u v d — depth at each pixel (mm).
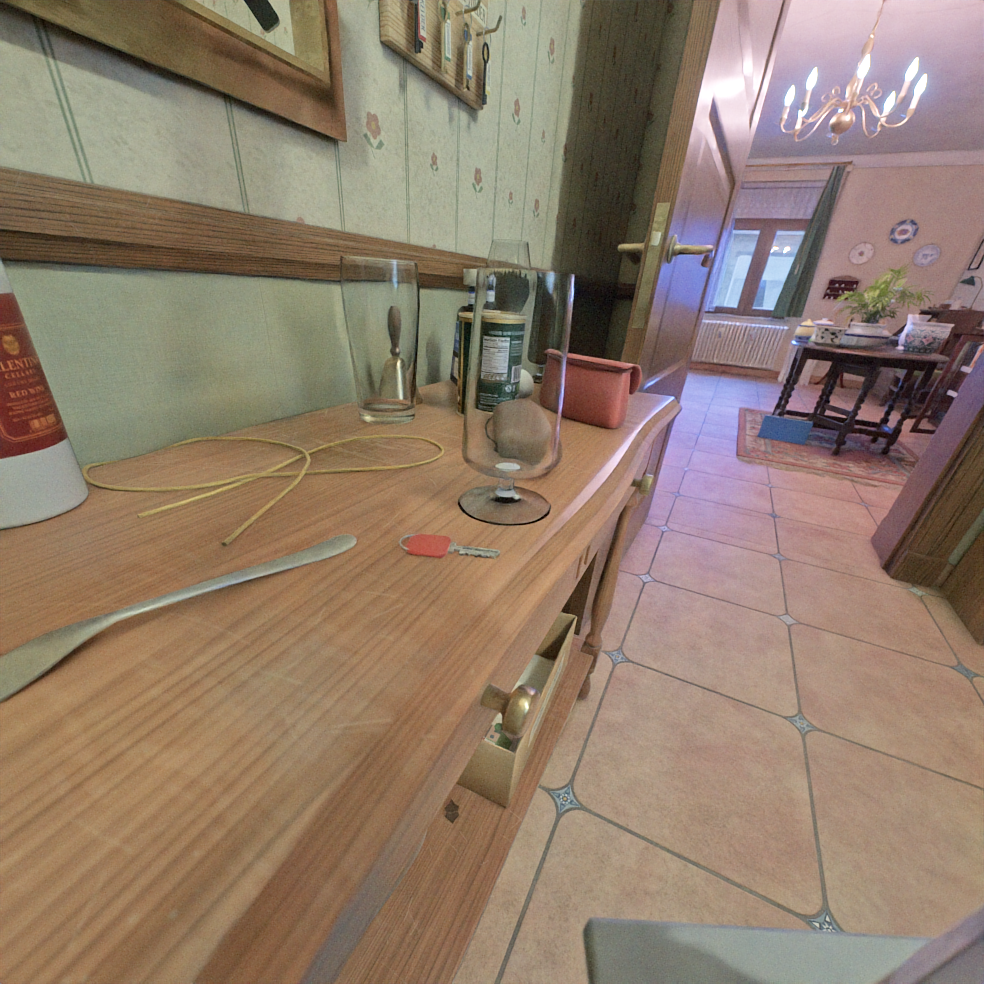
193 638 196
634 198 1589
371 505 323
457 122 677
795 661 1281
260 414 521
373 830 144
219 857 124
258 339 493
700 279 1332
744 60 978
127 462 364
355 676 183
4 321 237
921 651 1354
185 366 434
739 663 1259
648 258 838
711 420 3878
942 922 747
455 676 198
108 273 363
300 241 489
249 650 192
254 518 290
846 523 2148
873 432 3169
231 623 206
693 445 3162
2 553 243
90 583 225
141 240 365
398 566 256
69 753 147
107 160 343
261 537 274
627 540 1651
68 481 282
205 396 459
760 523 2087
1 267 237
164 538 266
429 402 616
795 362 3469
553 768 946
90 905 113
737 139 1146
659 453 1749
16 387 246
